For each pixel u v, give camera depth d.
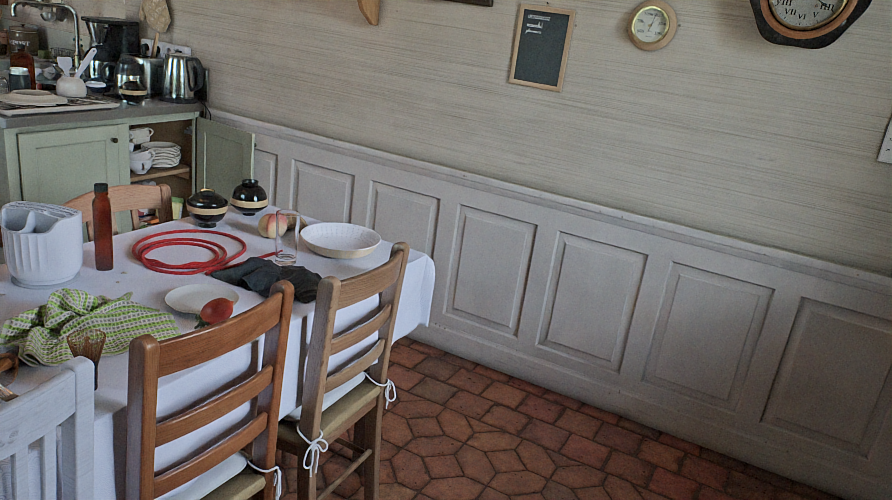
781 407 2.551
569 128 2.679
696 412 2.705
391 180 3.096
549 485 2.375
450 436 2.568
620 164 2.622
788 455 2.575
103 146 3.079
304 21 3.125
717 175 2.471
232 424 1.499
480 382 2.967
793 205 2.380
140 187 2.074
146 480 1.225
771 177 2.391
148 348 1.118
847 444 2.481
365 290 1.644
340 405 1.863
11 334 1.356
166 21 3.462
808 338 2.448
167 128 3.674
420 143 3.004
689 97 2.449
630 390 2.812
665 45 2.443
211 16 3.370
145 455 1.200
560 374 2.936
